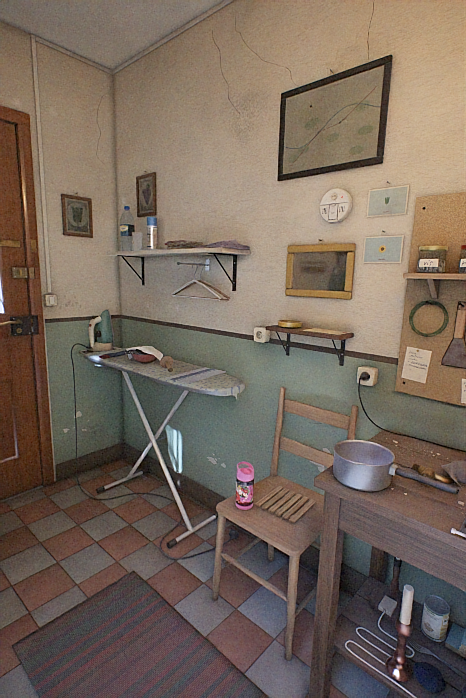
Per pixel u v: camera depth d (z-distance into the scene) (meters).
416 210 1.338
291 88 1.618
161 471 2.607
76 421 2.508
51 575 1.769
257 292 1.874
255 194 1.810
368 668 1.183
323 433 1.720
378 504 1.003
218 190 1.963
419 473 1.170
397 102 1.350
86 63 2.315
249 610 1.613
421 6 1.266
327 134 1.529
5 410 2.275
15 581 1.729
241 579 1.777
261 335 1.857
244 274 1.916
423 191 1.330
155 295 2.426
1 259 2.138
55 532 2.061
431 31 1.256
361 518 1.072
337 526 1.123
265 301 1.848
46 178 2.245
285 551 1.322
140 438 2.751
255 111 1.753
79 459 2.656
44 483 2.495
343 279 1.558
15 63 2.049
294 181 1.663
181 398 2.086
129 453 2.862
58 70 2.208
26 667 1.349
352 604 1.415
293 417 1.821
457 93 1.229
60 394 2.497
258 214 1.813
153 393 2.573
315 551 1.820
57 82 2.213
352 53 1.433
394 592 1.396
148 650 1.422
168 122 2.150
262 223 1.804
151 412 2.616
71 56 2.247
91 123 2.389
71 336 2.495
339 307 1.594
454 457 1.284
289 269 1.711
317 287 1.642
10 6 1.868
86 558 1.880
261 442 1.976
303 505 1.571
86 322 2.556
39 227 2.256
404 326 1.413
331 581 1.160
